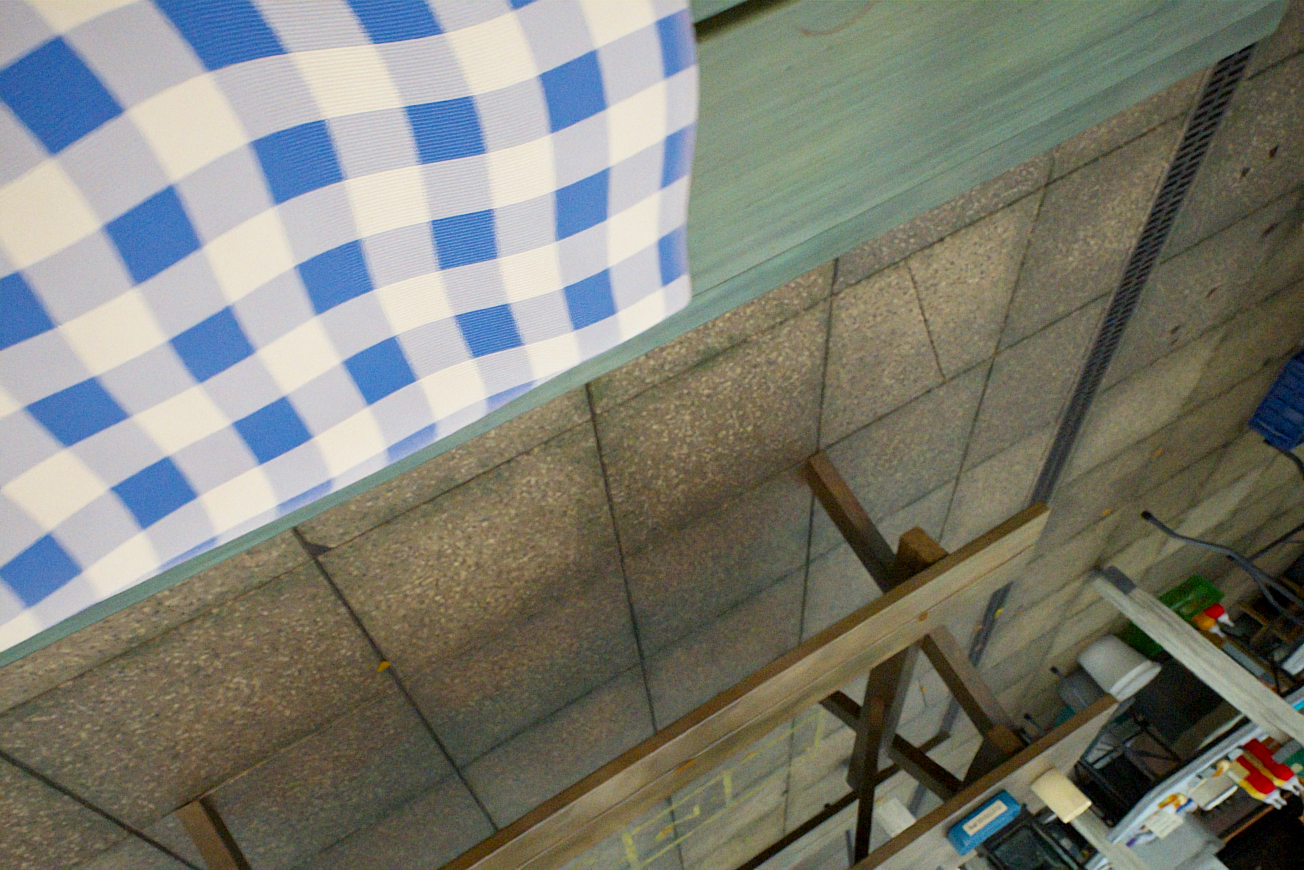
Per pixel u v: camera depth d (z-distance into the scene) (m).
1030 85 0.559
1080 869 2.489
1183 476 4.146
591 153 0.428
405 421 0.465
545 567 2.080
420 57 0.361
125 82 0.318
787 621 2.992
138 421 0.401
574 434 1.824
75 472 0.400
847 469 2.508
